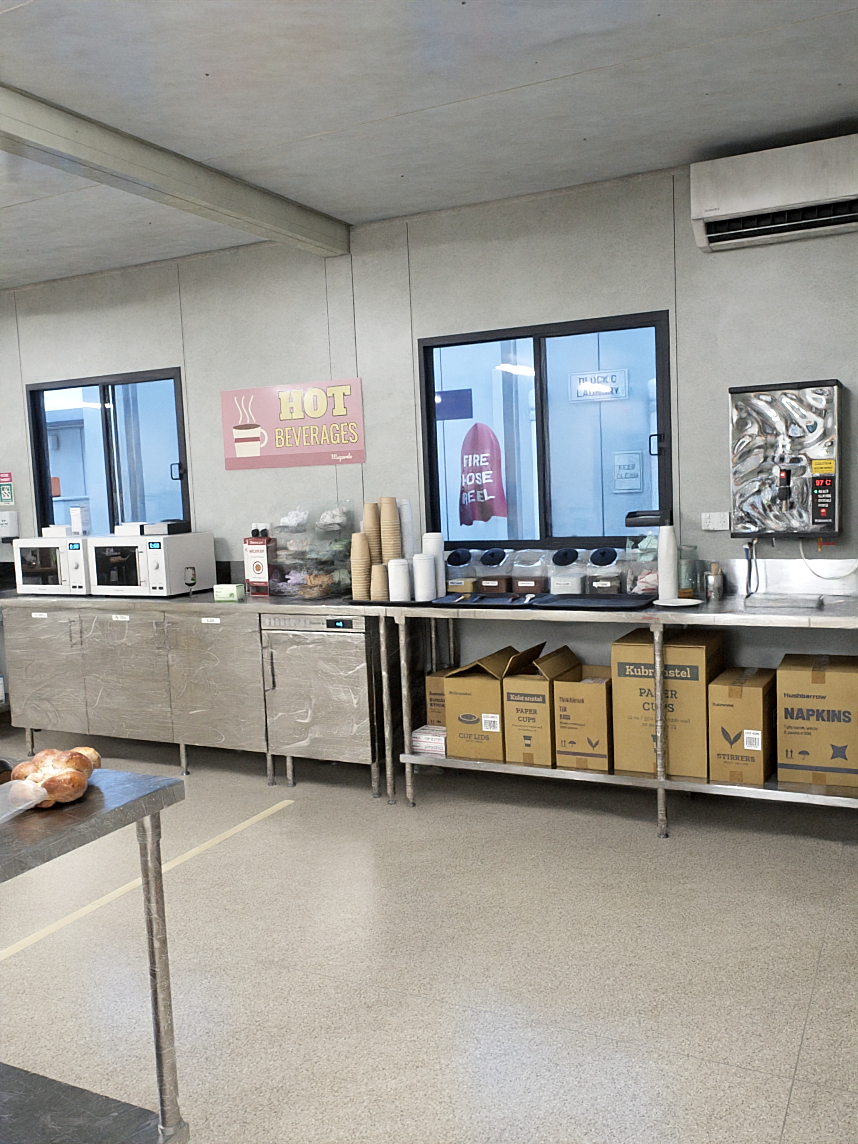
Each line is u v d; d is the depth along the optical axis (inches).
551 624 179.72
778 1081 90.52
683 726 150.64
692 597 162.66
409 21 106.15
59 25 103.69
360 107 129.91
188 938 124.65
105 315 219.07
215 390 207.81
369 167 154.73
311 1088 92.54
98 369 221.68
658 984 108.52
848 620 135.02
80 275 220.97
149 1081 94.75
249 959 118.39
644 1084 90.95
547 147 148.95
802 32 113.15
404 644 168.32
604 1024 101.12
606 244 167.84
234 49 111.09
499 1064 95.02
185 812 173.52
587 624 176.64
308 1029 102.60
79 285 221.52
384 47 112.22
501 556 175.38
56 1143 73.10
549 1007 104.80
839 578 154.22
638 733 153.94
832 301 153.17
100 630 199.25
